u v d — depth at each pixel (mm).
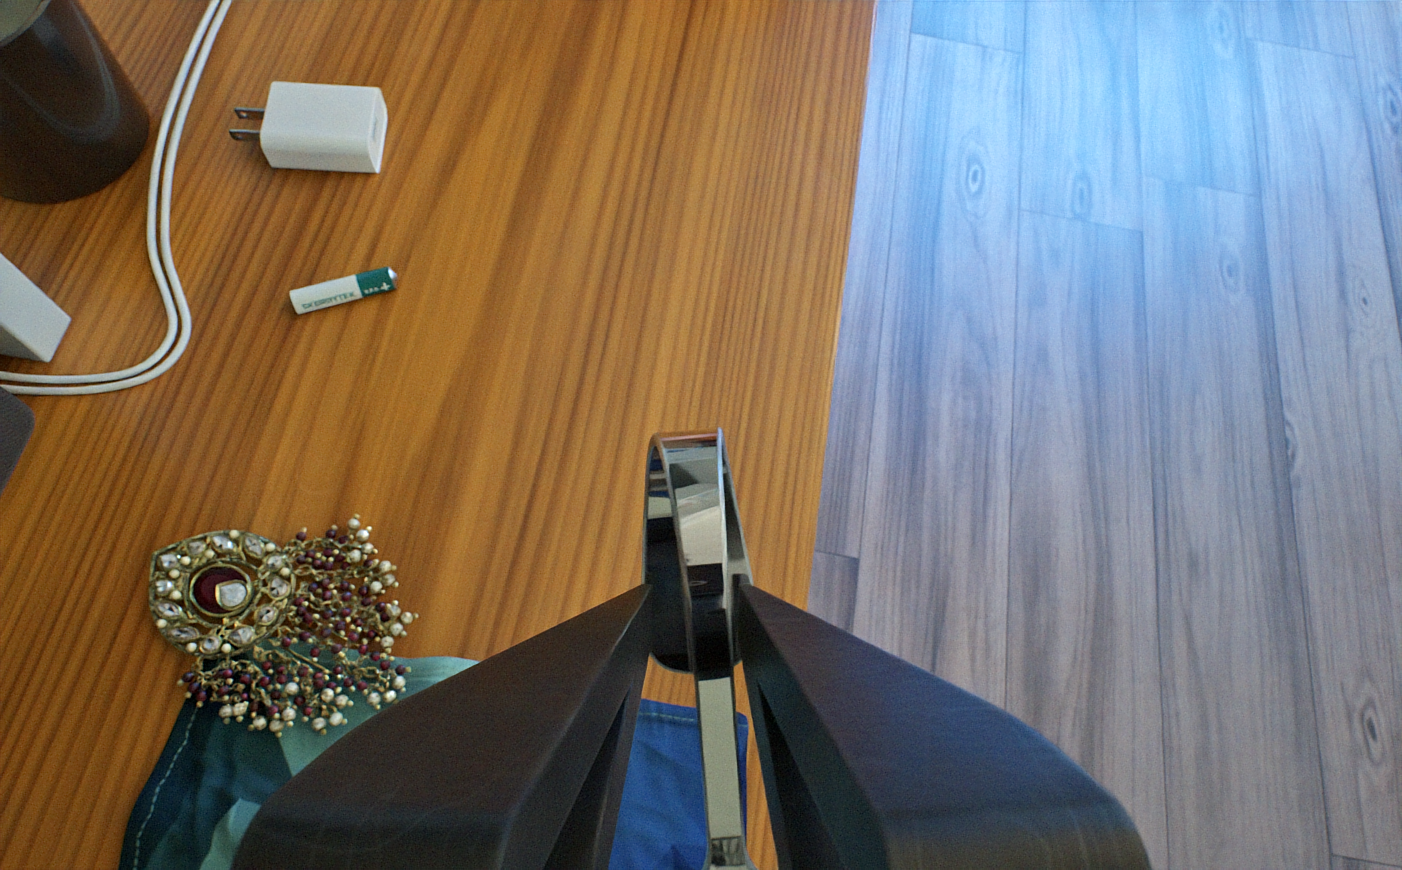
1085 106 1496
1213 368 1321
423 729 85
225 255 411
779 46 489
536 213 434
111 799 324
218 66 451
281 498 370
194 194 422
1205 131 1498
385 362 398
